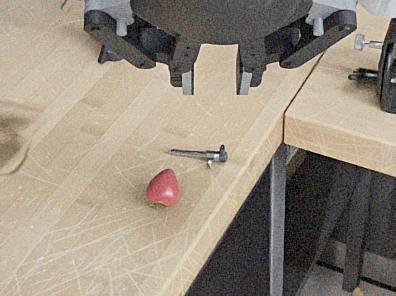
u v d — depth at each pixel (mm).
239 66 449
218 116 675
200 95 696
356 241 1590
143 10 374
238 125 665
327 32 395
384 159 654
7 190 623
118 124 673
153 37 431
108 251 574
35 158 648
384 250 1623
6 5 814
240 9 317
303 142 684
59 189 621
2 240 587
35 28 782
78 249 577
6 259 573
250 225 730
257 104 683
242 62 417
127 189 618
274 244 818
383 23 760
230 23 328
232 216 634
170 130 665
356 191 1503
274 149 684
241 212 695
